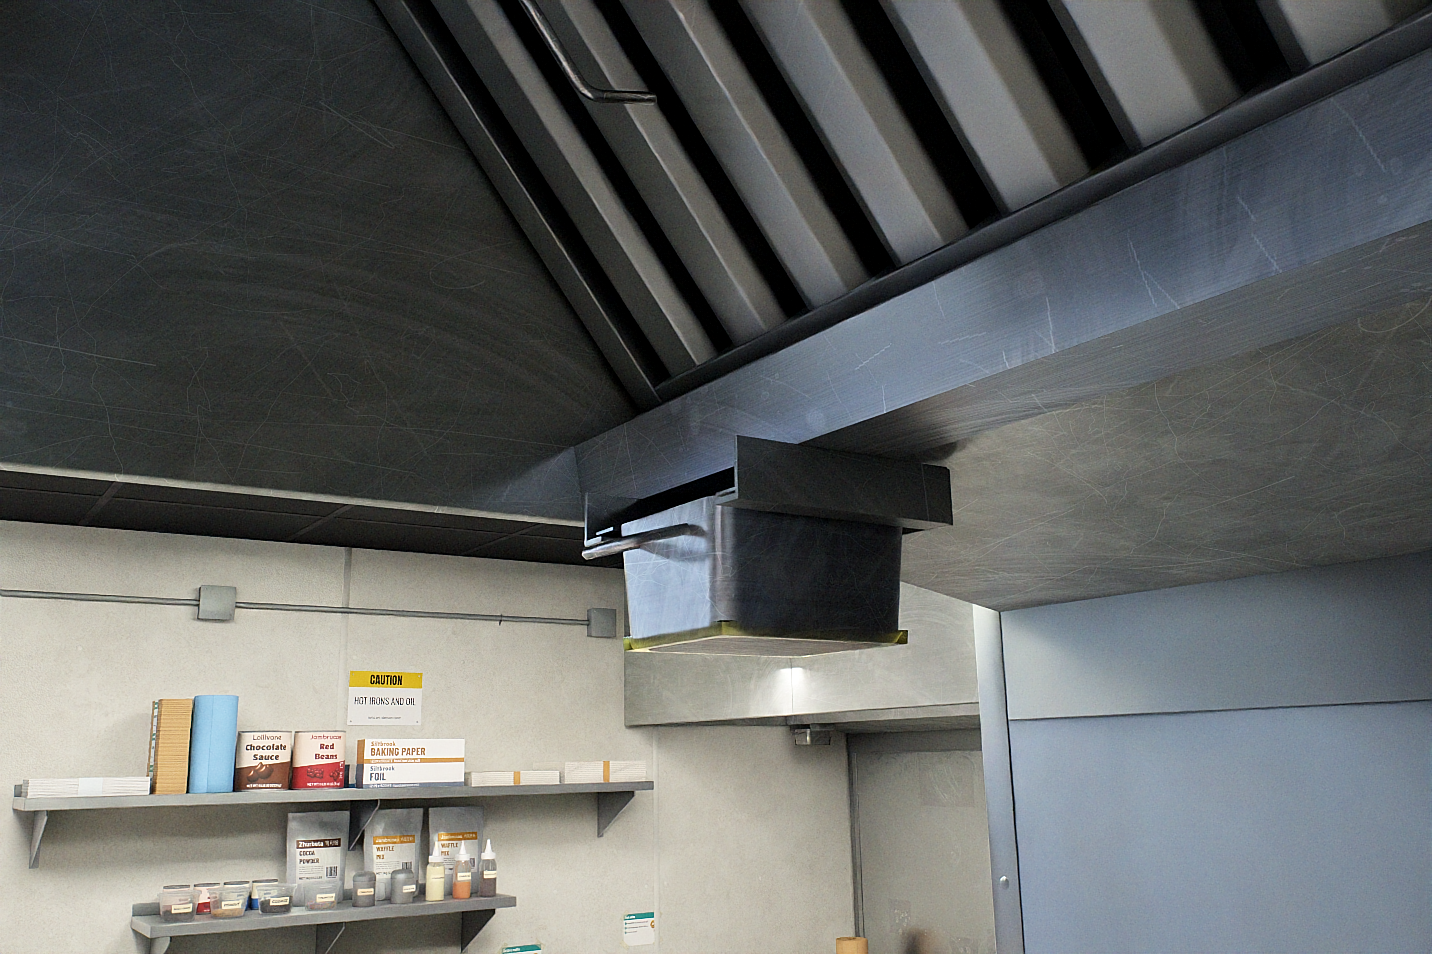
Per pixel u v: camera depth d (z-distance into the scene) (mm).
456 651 4369
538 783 4145
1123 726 795
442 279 689
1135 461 572
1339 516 607
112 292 591
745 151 575
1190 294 386
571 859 4452
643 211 671
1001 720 879
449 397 677
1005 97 472
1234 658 724
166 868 3725
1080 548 710
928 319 478
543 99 655
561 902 4398
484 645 4432
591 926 4443
